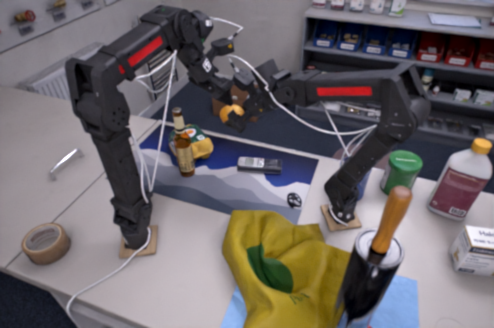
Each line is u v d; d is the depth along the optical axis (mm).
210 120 2958
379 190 991
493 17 2168
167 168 1065
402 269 797
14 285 1795
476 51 2309
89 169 1064
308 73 748
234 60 3251
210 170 1057
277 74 788
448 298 743
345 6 2520
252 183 1013
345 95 677
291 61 3052
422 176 2416
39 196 978
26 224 901
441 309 725
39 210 938
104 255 828
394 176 926
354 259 431
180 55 769
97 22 2216
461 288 761
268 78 798
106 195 980
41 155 1117
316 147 2669
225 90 806
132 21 2523
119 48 604
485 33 2105
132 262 813
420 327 697
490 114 2726
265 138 2759
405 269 797
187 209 939
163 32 669
